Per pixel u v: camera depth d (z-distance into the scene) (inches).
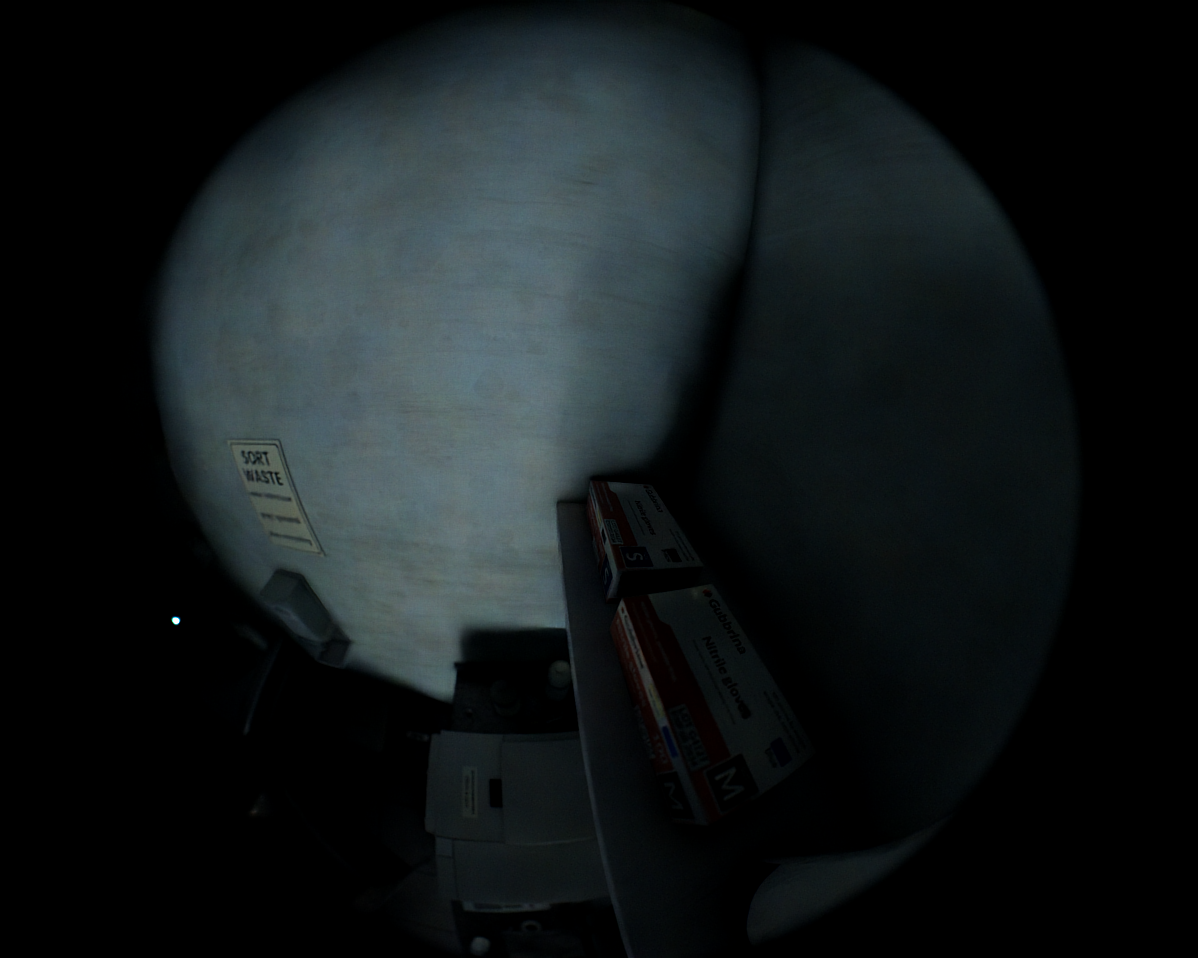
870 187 2.96
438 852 5.50
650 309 12.69
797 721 4.69
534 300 11.63
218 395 7.82
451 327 11.49
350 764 24.35
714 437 15.64
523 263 10.55
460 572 20.05
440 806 8.98
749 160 7.68
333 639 23.28
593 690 7.54
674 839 3.15
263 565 16.06
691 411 16.22
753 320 11.73
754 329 11.75
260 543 14.77
